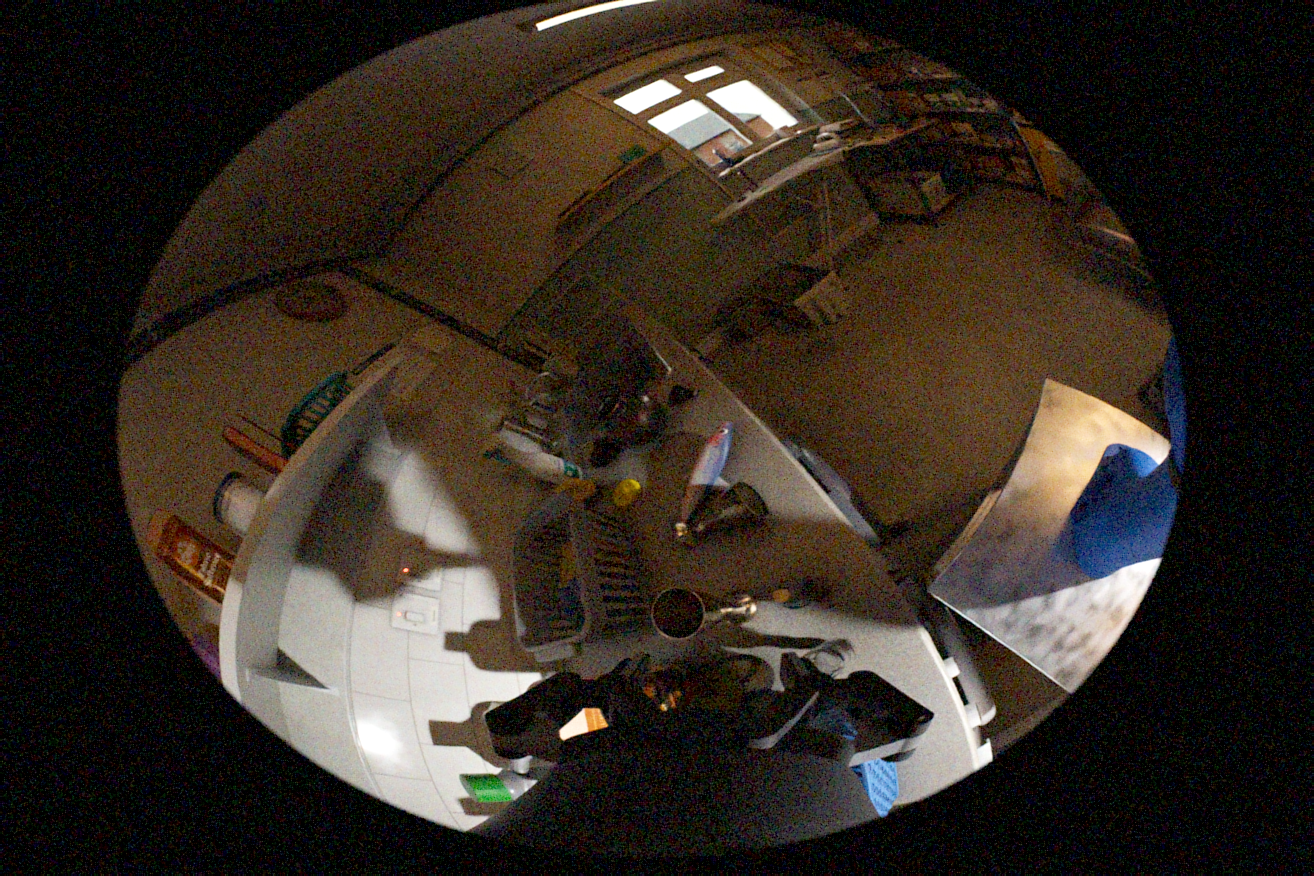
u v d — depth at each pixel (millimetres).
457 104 464
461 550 542
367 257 1077
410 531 488
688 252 1707
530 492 837
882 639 192
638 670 107
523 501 791
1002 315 780
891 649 177
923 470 894
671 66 614
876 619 213
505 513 713
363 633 253
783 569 325
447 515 586
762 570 342
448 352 1084
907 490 907
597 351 1252
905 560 775
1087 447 144
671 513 505
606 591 375
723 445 469
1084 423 156
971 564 234
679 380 704
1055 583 111
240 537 179
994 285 822
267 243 364
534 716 55
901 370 1140
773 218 1587
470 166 982
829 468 585
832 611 252
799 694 63
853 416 1231
